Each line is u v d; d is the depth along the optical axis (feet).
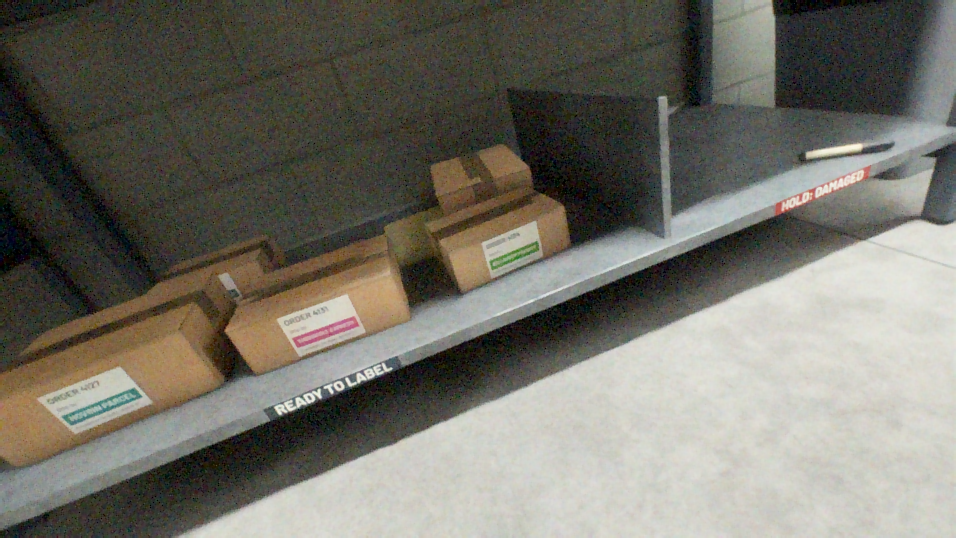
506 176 2.781
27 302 3.484
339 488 2.214
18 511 1.793
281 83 3.353
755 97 4.666
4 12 2.643
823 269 2.683
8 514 1.786
